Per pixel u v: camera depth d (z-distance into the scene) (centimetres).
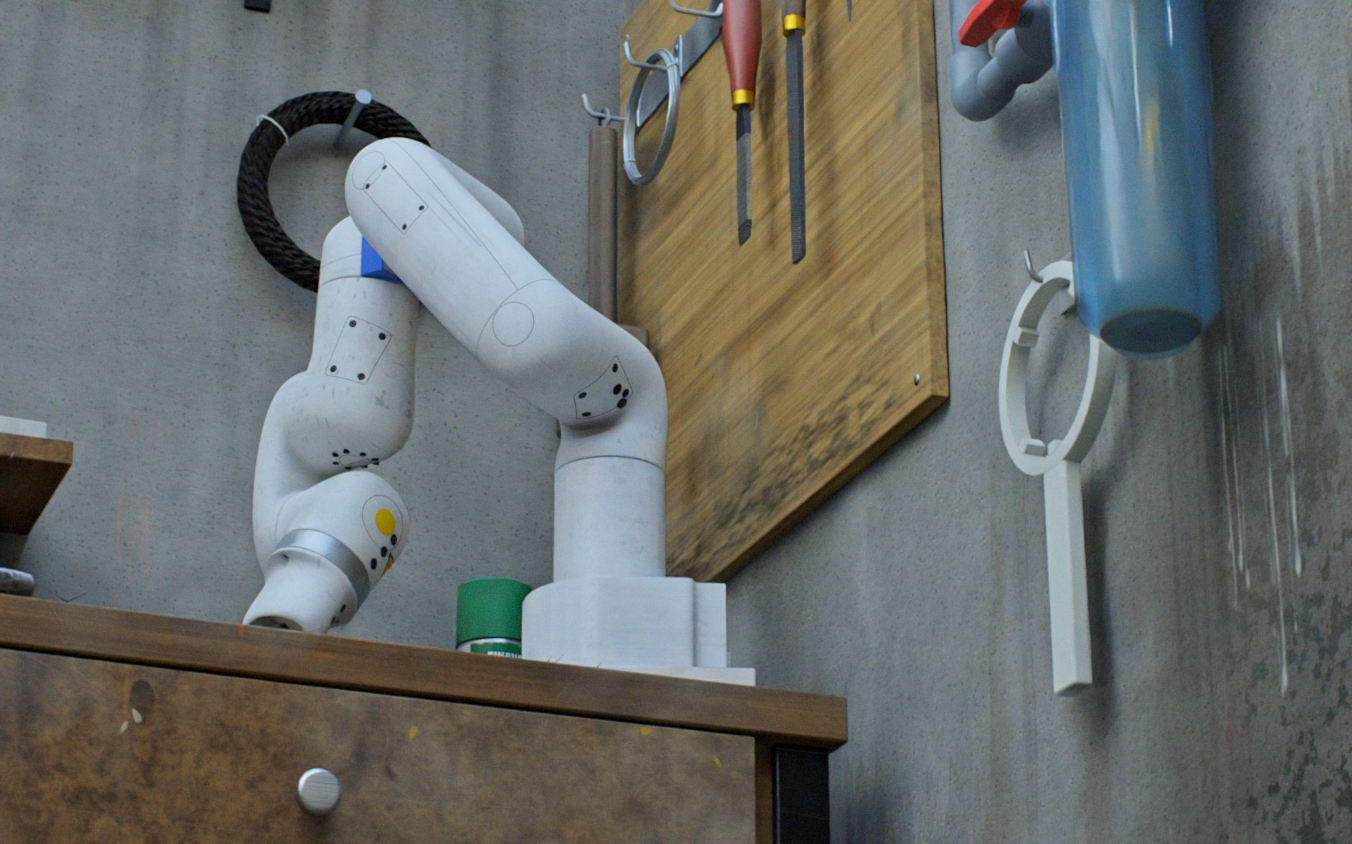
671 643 237.7
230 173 296.5
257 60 301.5
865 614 247.3
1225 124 206.5
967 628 231.0
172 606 280.3
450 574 290.7
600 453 245.1
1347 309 190.3
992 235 235.8
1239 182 203.9
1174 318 195.9
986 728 226.1
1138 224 197.1
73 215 289.5
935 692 234.3
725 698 231.7
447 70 308.4
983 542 230.5
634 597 238.8
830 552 254.8
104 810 212.9
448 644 288.3
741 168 269.6
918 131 246.1
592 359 242.4
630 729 228.4
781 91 272.7
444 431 295.3
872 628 245.7
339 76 304.0
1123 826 206.5
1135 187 197.9
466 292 243.3
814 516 258.7
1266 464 196.5
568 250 306.3
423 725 223.0
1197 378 205.6
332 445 260.1
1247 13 205.7
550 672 227.5
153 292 289.7
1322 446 190.9
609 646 237.3
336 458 261.2
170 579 281.0
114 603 278.5
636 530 243.4
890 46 253.1
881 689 242.8
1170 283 195.7
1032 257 229.4
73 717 214.3
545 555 294.6
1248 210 202.5
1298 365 194.6
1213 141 207.7
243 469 287.0
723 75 285.8
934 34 249.8
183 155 295.5
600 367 243.3
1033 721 219.8
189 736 216.8
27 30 294.1
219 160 296.6
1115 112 200.2
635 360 247.1
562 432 250.2
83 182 291.0
